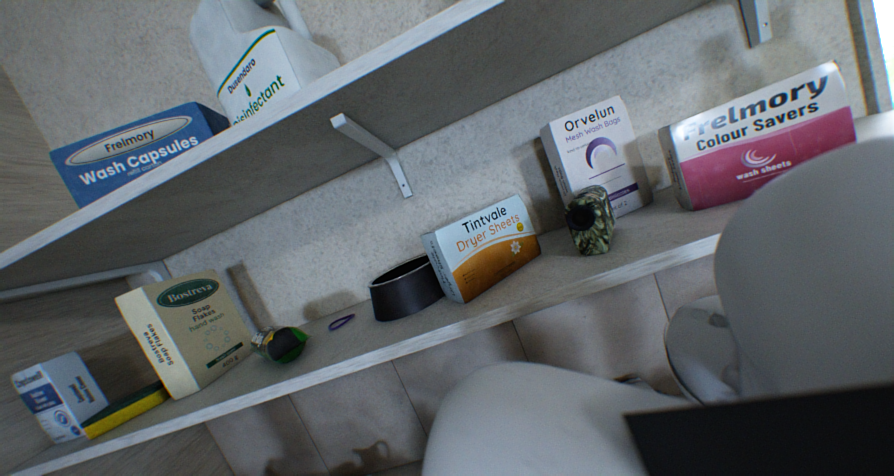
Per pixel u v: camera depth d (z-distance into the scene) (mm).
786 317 54
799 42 402
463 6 218
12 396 420
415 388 561
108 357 532
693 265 462
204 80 505
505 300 271
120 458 498
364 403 581
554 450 56
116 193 281
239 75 327
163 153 382
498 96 434
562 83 444
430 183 495
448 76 300
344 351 315
